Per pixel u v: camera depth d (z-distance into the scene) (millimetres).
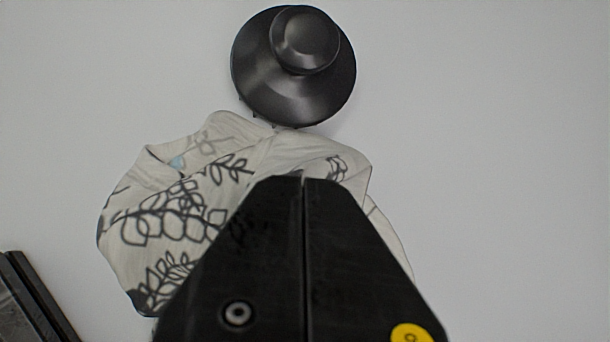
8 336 216
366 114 310
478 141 320
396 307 116
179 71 294
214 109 293
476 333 295
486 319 298
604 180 331
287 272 121
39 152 271
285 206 142
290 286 117
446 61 327
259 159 281
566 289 311
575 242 318
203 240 251
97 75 285
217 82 297
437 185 309
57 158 272
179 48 297
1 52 278
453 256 302
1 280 220
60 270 261
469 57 331
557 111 335
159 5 300
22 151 270
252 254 125
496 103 328
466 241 305
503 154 321
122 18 294
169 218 247
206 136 274
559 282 311
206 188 264
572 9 354
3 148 268
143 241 244
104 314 261
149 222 244
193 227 250
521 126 328
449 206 308
